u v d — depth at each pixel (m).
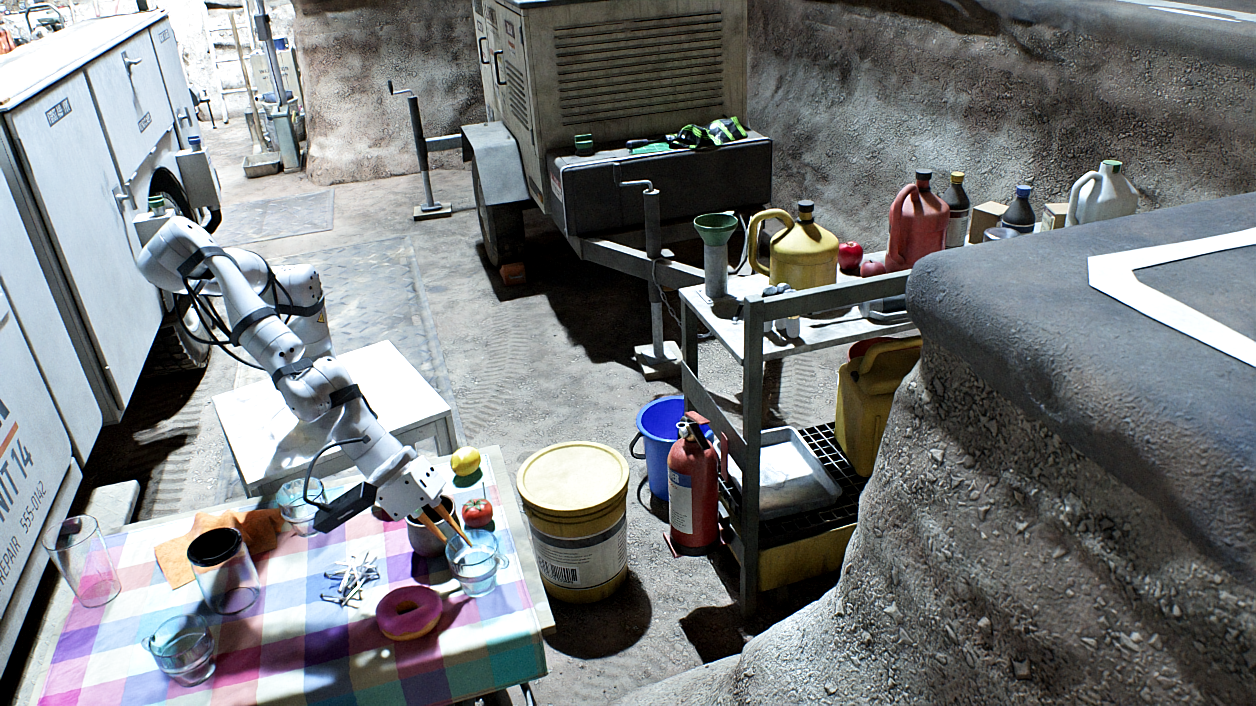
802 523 2.273
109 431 3.365
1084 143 3.254
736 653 2.217
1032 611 0.967
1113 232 1.143
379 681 1.235
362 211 5.591
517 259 4.459
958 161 3.912
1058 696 0.941
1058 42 3.266
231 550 1.293
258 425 1.797
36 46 3.119
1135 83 2.959
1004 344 0.970
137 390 3.650
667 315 3.974
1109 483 0.862
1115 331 0.902
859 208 4.414
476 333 3.930
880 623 1.285
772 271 2.164
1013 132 3.620
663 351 3.544
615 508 2.276
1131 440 0.810
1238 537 0.712
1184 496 0.760
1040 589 0.958
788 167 5.026
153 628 1.327
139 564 1.463
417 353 3.783
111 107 2.937
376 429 1.299
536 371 3.587
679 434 2.197
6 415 1.846
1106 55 3.058
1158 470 0.783
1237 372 0.817
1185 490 0.759
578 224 3.526
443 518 1.343
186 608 1.363
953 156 3.942
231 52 8.288
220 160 7.050
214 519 1.503
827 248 2.083
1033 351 0.931
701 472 2.100
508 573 1.400
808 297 1.877
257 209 5.767
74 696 1.210
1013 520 0.995
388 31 6.169
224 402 1.891
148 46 3.605
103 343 2.452
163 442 3.272
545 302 4.177
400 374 1.955
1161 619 0.804
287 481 1.664
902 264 2.176
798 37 5.202
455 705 2.121
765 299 1.861
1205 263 1.043
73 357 2.288
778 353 1.964
